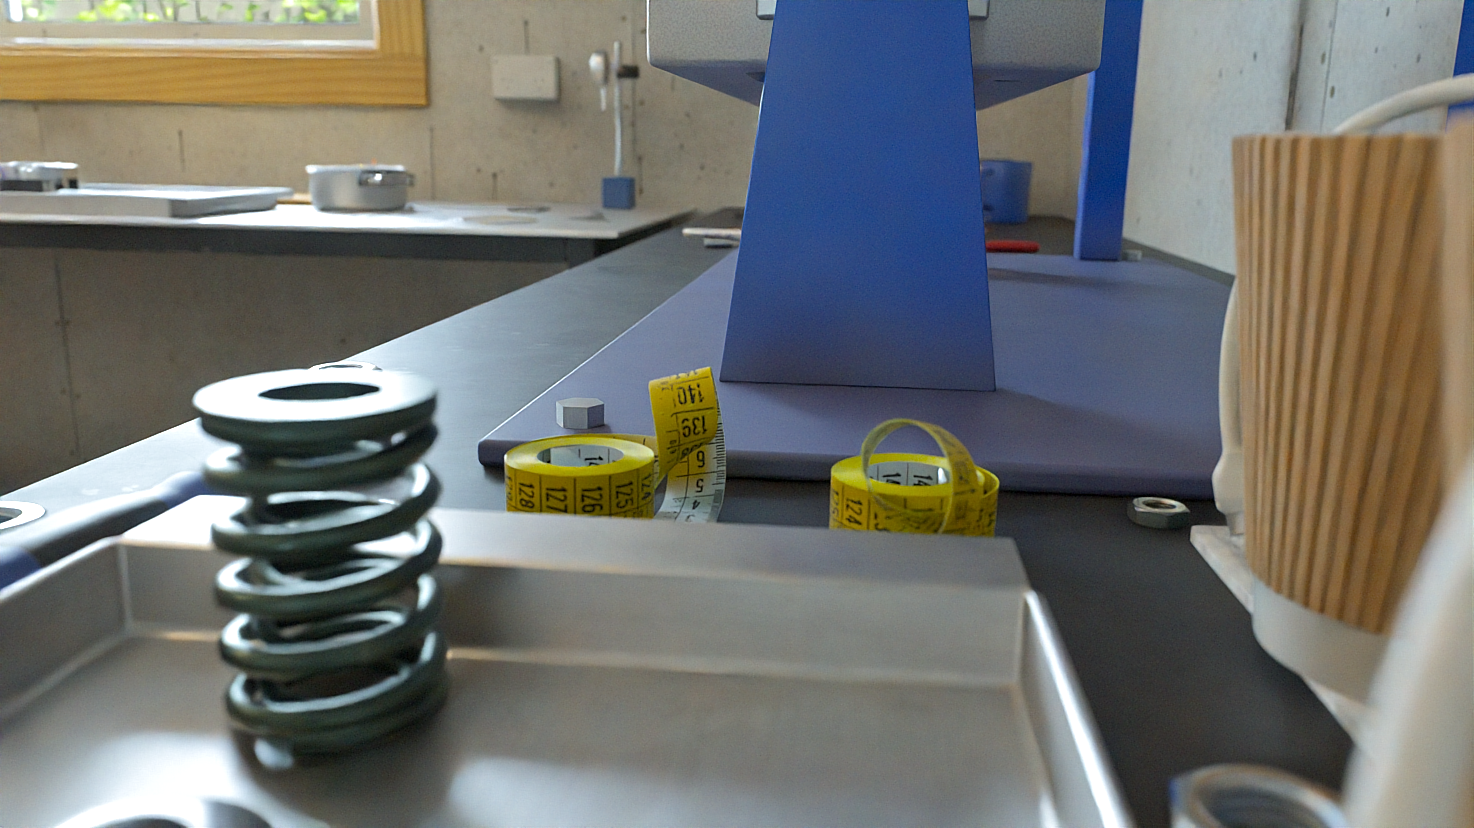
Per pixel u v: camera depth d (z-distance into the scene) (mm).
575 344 651
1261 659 259
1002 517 357
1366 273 207
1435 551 212
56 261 2353
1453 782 68
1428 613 70
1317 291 217
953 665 235
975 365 491
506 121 2187
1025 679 229
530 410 444
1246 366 245
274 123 2237
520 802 191
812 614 236
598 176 2192
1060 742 189
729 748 209
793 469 388
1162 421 444
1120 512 364
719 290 825
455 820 185
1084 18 494
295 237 1591
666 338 616
